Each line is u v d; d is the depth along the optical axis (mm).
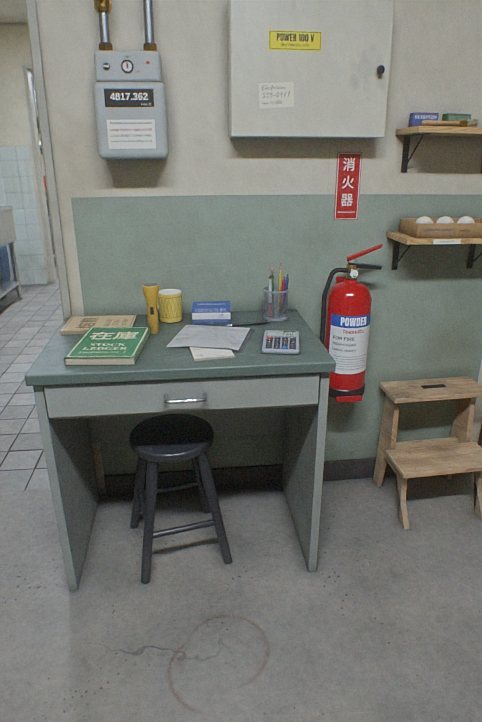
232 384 1314
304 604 1473
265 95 1426
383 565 1614
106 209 1583
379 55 1419
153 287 1466
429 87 1554
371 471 2052
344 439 1992
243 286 1722
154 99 1366
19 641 1351
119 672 1271
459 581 1546
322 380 1347
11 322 4056
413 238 1558
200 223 1631
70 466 1514
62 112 1470
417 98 1562
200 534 1755
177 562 1632
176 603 1478
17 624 1402
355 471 2043
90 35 1406
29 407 2660
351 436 1990
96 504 1880
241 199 1617
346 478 2051
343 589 1524
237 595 1506
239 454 1964
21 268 5226
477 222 1706
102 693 1217
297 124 1464
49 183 1527
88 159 1525
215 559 1644
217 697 1210
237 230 1652
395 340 1859
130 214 1597
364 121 1481
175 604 1474
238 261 1689
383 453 1923
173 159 1552
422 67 1531
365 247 1719
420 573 1580
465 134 1494
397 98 1556
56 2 1367
